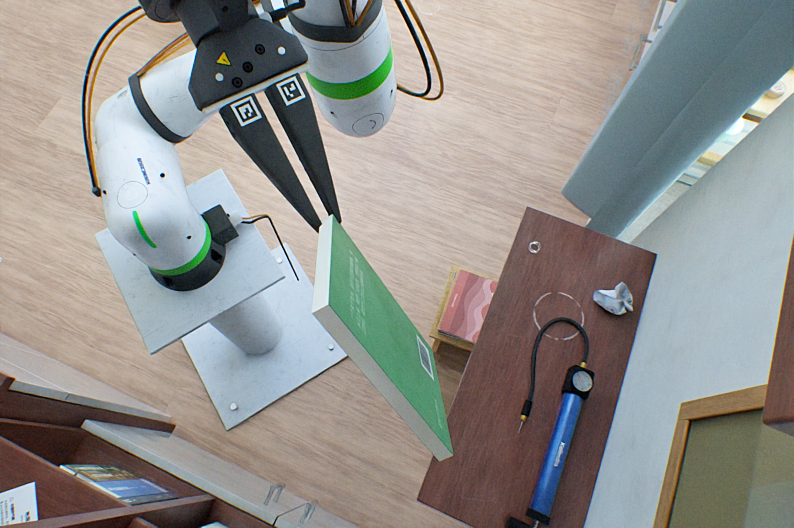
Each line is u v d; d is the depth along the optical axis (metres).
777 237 0.602
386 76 0.709
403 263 1.747
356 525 1.467
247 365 1.619
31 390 0.924
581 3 2.145
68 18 2.152
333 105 0.727
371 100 0.722
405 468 1.519
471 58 2.052
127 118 0.888
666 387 0.724
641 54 2.048
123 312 1.698
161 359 1.641
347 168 1.881
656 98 0.879
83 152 1.919
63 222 1.817
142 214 0.822
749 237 0.664
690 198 0.916
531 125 1.937
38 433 0.932
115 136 0.880
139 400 1.597
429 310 1.688
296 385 1.595
